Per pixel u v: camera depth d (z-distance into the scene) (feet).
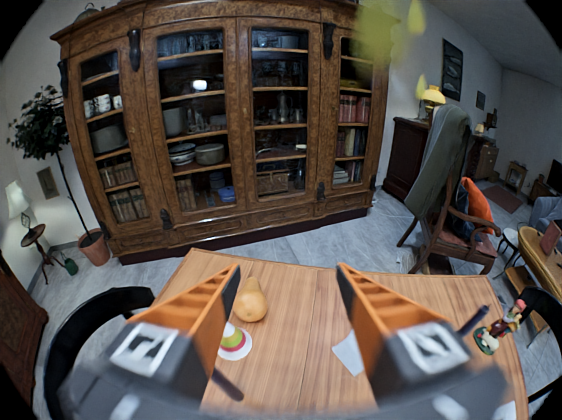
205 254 1.859
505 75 7.373
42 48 1.802
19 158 2.931
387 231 6.150
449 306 1.268
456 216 3.112
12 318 1.418
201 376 0.208
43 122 2.230
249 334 1.229
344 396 0.864
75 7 1.707
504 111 8.753
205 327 0.249
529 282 3.021
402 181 7.303
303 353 1.118
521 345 2.101
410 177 6.898
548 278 1.901
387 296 0.296
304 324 1.295
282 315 1.358
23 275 2.921
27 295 2.189
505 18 2.332
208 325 0.260
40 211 4.071
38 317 2.327
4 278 1.538
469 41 5.793
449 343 0.166
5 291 1.466
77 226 4.985
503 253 4.716
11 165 2.670
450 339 0.171
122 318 3.466
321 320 1.316
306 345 1.164
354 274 0.405
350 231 6.195
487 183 10.070
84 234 4.603
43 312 2.573
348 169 6.244
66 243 4.990
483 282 1.385
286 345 1.167
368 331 0.253
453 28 5.280
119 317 3.468
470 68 6.706
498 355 0.773
